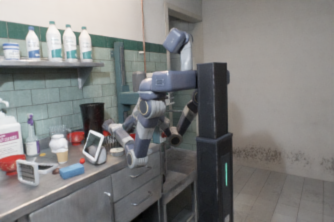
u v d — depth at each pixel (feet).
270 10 9.909
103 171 3.824
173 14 10.205
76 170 3.613
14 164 3.720
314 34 9.078
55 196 3.145
